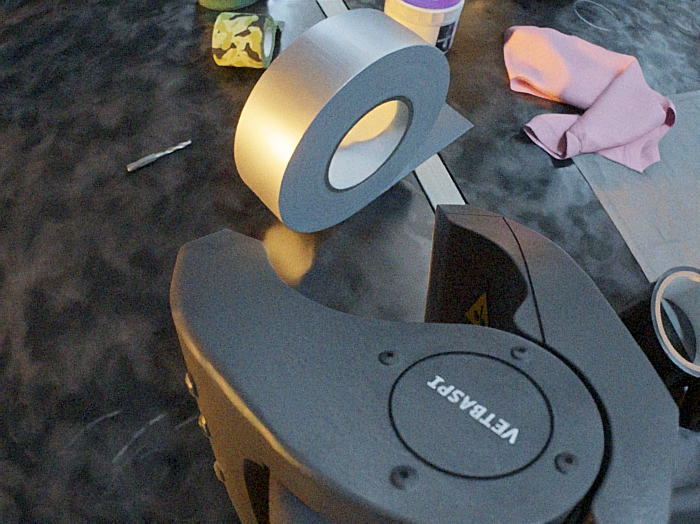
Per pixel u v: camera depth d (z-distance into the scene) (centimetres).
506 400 6.9
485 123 44.4
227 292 9.7
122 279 35.7
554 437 6.3
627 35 53.9
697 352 34.4
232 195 39.5
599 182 42.0
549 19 53.5
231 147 41.7
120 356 33.0
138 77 45.6
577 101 45.1
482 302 12.5
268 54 45.5
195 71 46.1
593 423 6.4
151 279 35.8
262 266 10.7
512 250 11.0
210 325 8.6
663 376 31.5
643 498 5.2
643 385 7.0
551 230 39.4
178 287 10.3
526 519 5.2
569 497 5.4
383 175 37.5
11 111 43.5
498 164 42.2
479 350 7.9
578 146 41.9
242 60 43.6
